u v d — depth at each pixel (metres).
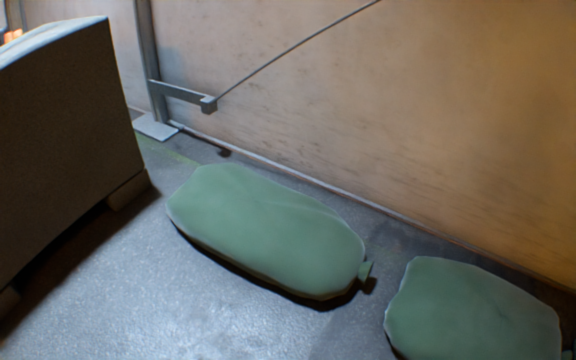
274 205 0.583
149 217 0.675
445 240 0.650
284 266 0.509
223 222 0.563
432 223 0.669
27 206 0.438
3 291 0.400
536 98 0.383
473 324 0.397
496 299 0.425
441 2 0.396
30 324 0.415
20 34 0.859
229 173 0.673
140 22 0.750
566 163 0.400
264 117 0.767
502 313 0.399
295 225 0.552
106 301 0.498
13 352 0.350
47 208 0.486
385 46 0.502
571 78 0.319
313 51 0.588
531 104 0.395
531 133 0.422
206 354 0.447
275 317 0.511
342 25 0.520
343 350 0.464
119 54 0.960
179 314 0.500
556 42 0.306
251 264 0.525
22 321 0.413
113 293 0.514
